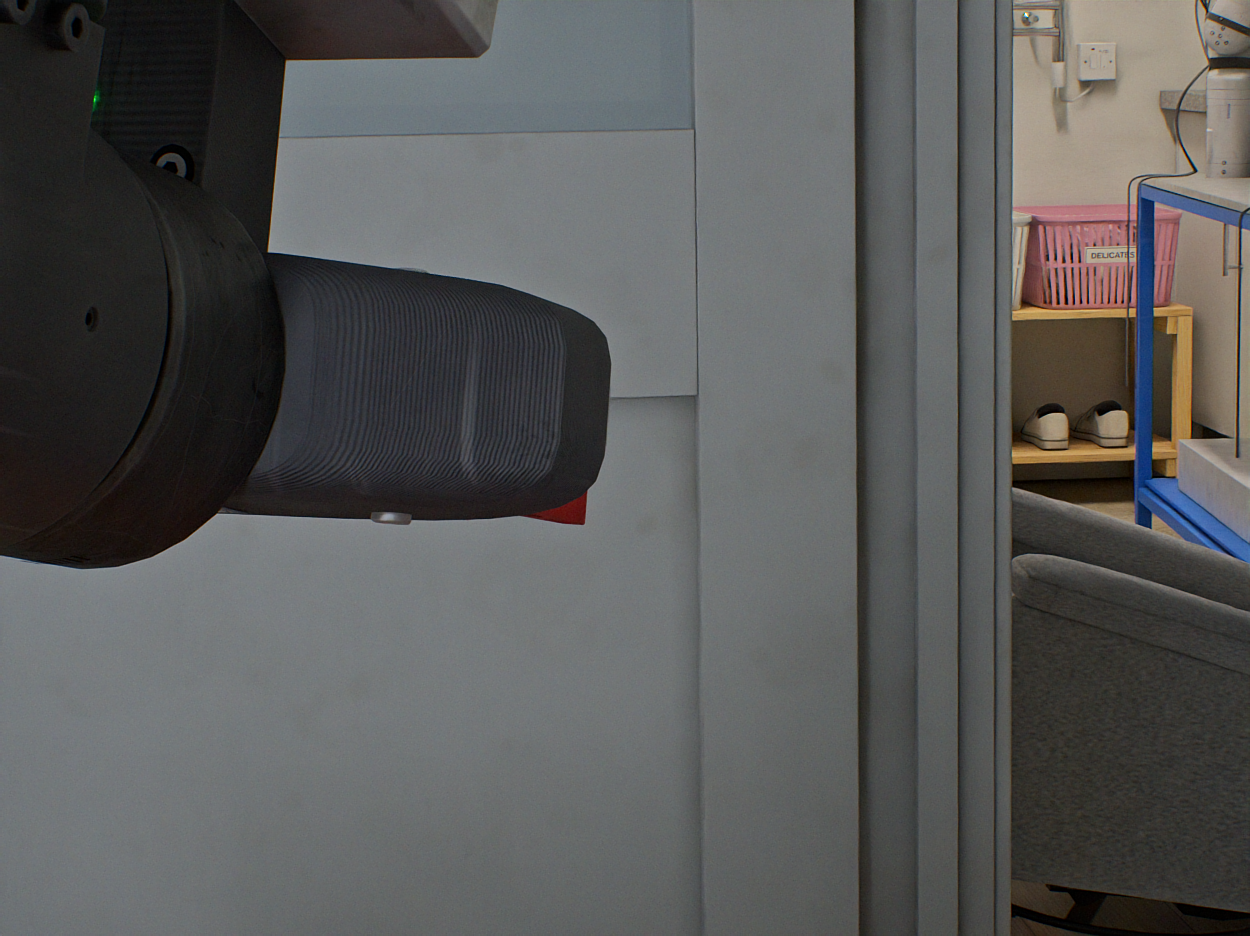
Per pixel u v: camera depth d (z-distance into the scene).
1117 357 7.248
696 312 1.965
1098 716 3.443
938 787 2.067
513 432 0.412
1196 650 3.440
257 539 1.956
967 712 2.075
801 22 1.948
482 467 0.411
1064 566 3.427
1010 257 2.040
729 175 1.955
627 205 1.948
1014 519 3.862
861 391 2.034
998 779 2.090
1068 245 6.791
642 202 1.949
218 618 1.959
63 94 0.355
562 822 2.013
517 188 1.936
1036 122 7.145
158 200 0.387
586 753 2.009
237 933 1.990
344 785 1.987
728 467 1.982
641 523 1.993
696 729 2.018
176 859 1.977
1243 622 3.456
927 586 2.046
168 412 0.382
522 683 1.995
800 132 1.958
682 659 2.010
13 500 0.363
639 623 2.002
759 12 1.943
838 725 2.018
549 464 0.413
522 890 2.015
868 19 2.000
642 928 2.031
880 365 2.033
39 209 0.348
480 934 2.015
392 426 0.408
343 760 1.984
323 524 1.961
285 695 1.973
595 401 0.422
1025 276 6.987
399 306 0.410
